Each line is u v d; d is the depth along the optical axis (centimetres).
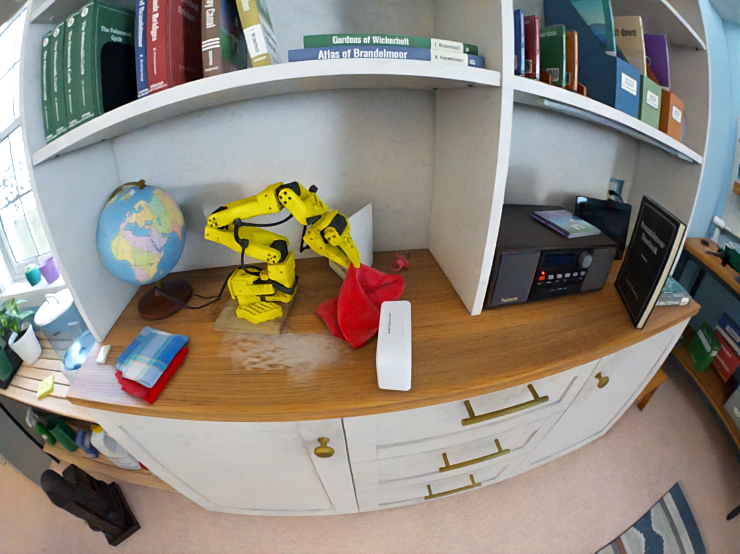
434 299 58.6
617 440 90.9
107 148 47.0
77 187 38.7
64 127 26.3
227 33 29.6
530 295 53.4
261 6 30.8
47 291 62.3
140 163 53.4
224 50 29.9
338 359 46.0
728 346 71.6
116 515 56.7
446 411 45.2
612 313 51.3
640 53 30.0
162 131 50.9
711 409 66.8
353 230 57.4
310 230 46.6
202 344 48.2
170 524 69.7
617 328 47.1
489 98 36.2
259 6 29.1
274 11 41.3
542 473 88.8
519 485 86.7
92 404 34.3
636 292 48.0
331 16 43.9
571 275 52.4
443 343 48.3
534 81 32.0
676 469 63.9
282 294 52.9
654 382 87.1
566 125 61.0
